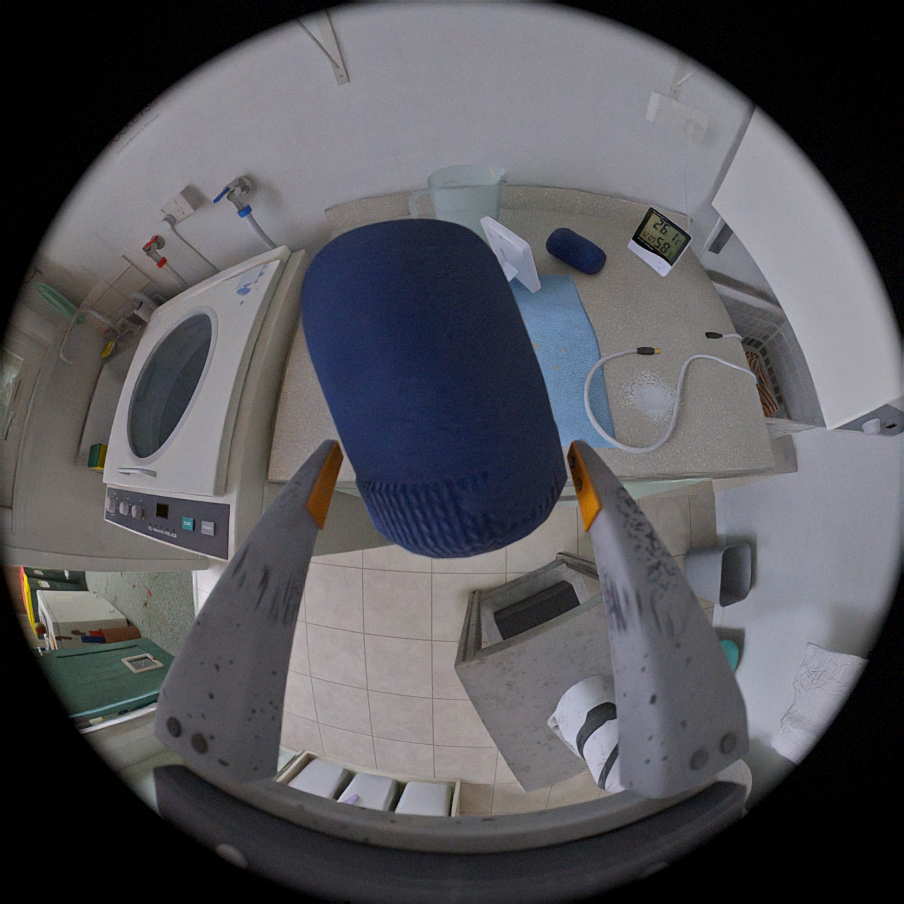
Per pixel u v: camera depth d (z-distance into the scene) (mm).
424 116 292
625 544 61
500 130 319
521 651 468
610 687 394
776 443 625
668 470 341
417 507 77
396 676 1091
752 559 806
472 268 63
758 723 402
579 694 406
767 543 729
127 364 656
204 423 374
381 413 71
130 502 392
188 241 437
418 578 1195
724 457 333
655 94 148
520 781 378
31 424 281
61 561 379
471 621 743
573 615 485
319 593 1211
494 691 451
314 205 466
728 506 1022
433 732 1001
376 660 1117
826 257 115
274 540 64
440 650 1110
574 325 403
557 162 374
